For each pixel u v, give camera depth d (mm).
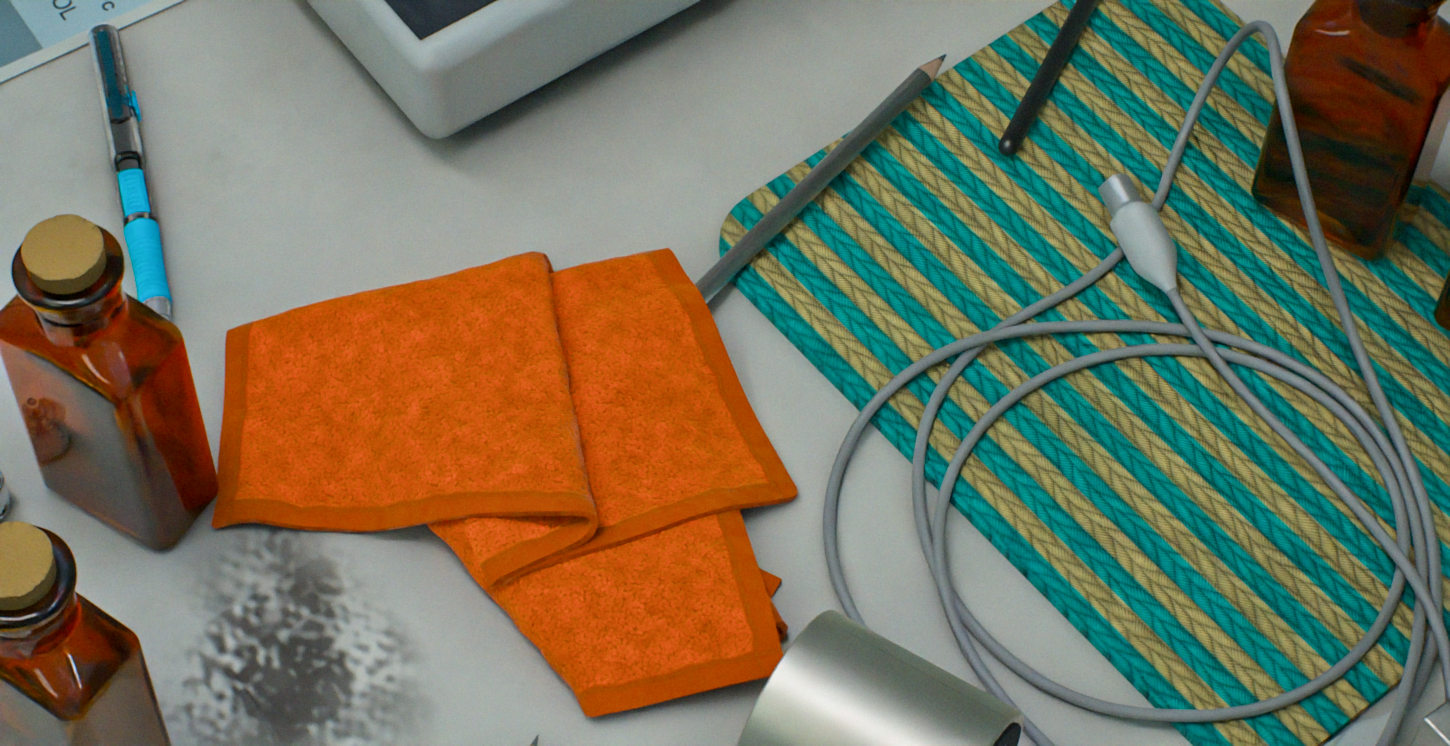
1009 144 955
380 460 878
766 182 958
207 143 963
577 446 869
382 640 855
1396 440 888
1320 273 935
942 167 957
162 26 992
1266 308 926
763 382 911
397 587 865
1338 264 937
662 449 881
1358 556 873
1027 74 981
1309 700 844
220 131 966
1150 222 922
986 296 927
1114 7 1000
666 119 972
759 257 934
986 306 925
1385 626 856
